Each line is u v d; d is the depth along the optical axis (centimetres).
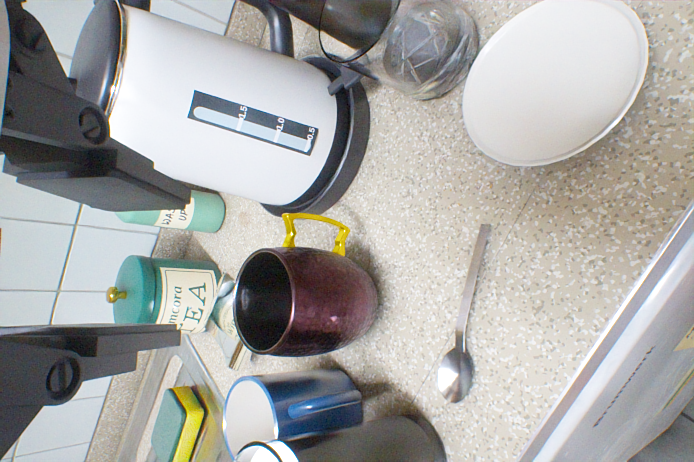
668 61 25.7
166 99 32.6
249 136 36.9
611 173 27.2
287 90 38.3
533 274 29.9
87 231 59.2
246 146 37.3
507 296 31.1
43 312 61.0
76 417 72.4
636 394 43.3
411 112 39.3
